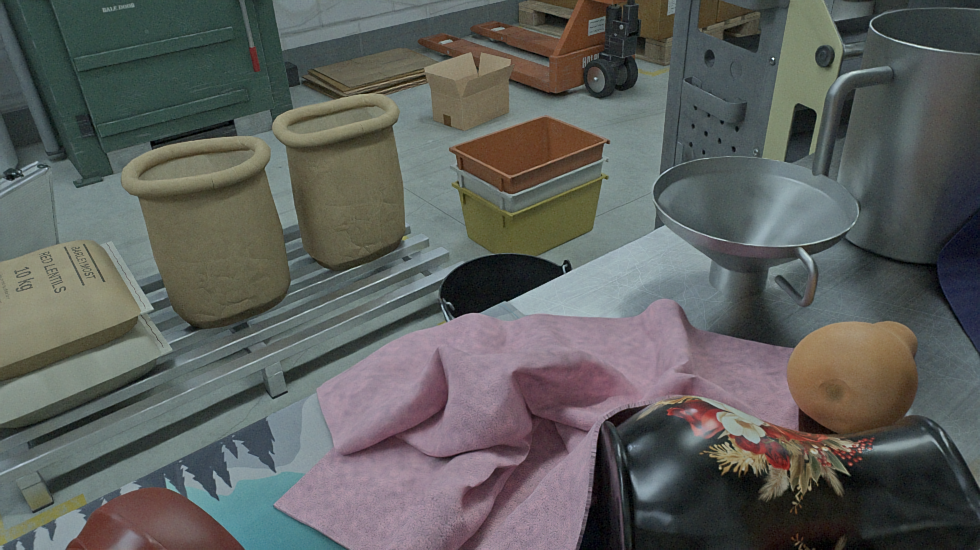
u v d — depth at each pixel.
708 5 3.845
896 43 0.523
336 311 2.087
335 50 4.006
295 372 1.868
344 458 0.433
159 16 2.800
